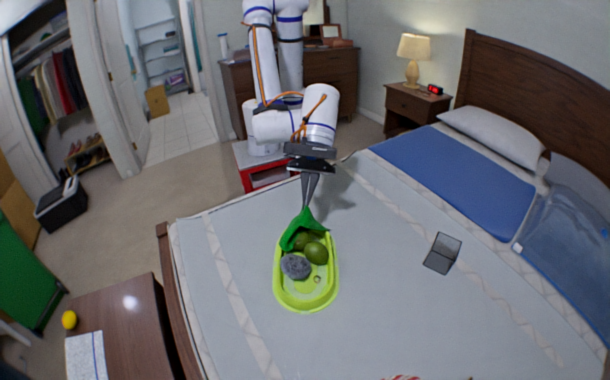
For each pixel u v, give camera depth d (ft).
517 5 2.567
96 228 4.704
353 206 2.623
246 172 4.096
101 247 4.210
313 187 1.991
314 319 1.637
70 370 0.975
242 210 2.675
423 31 5.204
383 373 1.221
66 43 4.587
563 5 1.525
